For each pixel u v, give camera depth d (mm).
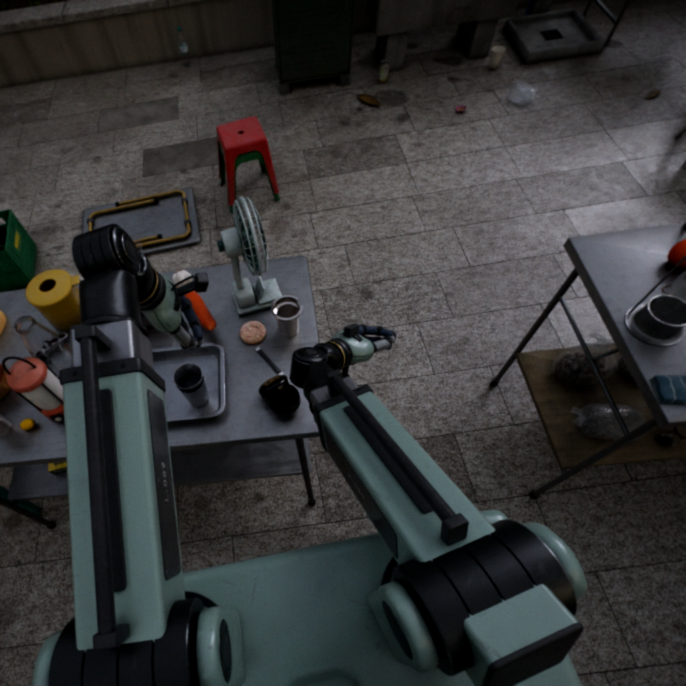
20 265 2316
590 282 1143
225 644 410
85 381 401
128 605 386
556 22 3041
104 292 462
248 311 1189
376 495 473
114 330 449
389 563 553
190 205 2562
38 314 1278
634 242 1179
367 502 513
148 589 387
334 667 508
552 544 392
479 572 377
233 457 1509
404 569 405
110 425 418
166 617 390
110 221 2568
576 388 1530
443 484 461
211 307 1224
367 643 516
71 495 409
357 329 805
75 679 368
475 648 350
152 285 563
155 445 437
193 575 575
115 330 449
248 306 1184
